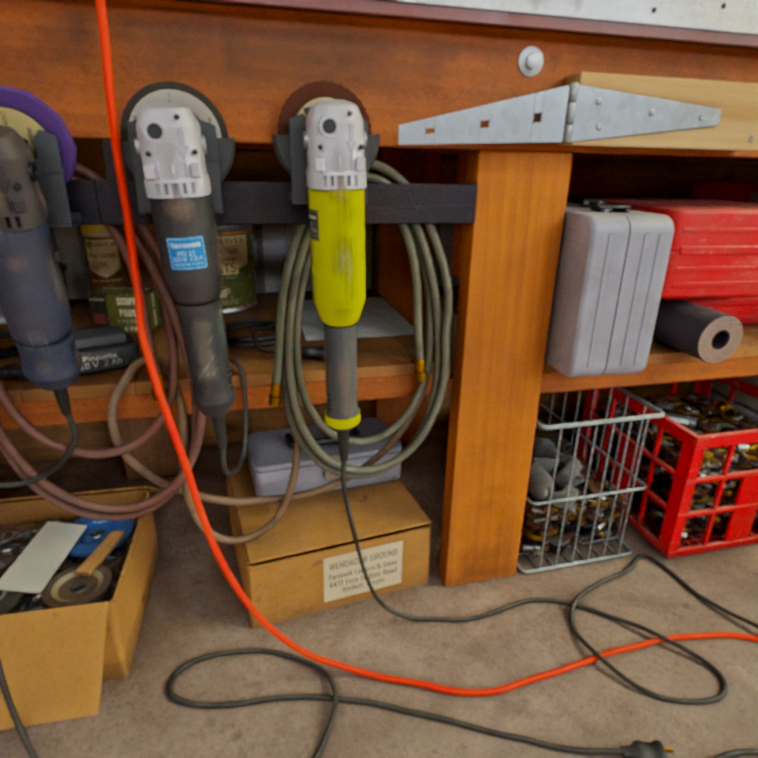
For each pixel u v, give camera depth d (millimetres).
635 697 798
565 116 700
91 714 689
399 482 1071
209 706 765
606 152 773
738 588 1009
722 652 875
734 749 724
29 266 559
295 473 862
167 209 563
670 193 1531
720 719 769
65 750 710
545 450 1117
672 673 837
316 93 634
